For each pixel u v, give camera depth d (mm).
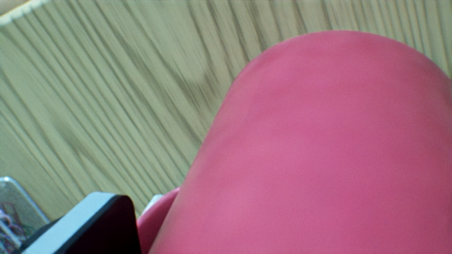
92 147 179
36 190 214
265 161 76
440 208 66
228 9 122
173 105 151
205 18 126
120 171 184
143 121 161
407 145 76
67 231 67
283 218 63
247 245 61
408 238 59
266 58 118
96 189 198
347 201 64
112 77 151
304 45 112
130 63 145
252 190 70
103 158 182
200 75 139
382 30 113
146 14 131
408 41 113
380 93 89
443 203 67
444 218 65
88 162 187
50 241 64
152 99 152
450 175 74
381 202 64
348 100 86
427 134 81
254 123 89
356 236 58
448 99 100
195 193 81
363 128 79
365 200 64
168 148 166
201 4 123
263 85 103
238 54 130
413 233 60
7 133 190
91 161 185
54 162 194
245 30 124
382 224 60
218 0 121
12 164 205
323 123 80
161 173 177
